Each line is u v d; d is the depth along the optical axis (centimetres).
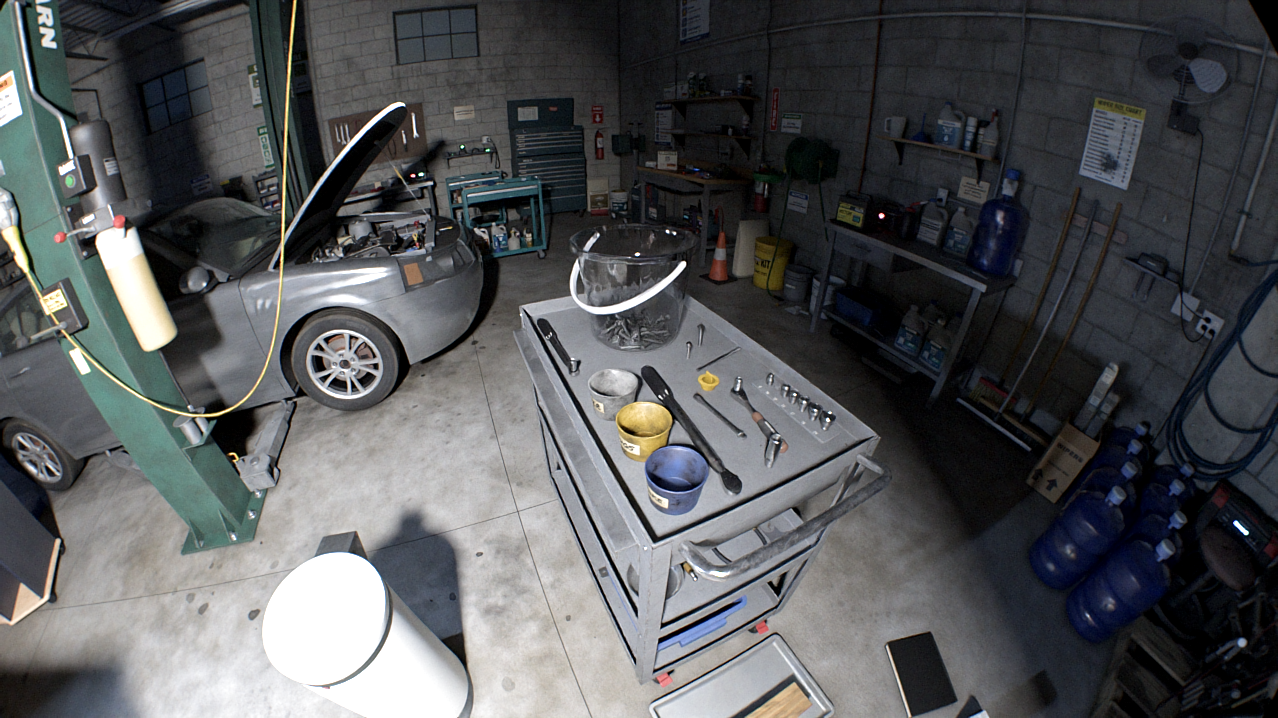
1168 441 100.1
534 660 106.9
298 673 50.3
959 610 107.6
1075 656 78.2
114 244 67.5
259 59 213.8
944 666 90.8
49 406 101.1
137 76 239.1
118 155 272.3
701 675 103.0
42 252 50.4
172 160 325.9
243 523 134.7
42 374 94.3
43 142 38.9
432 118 483.1
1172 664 50.3
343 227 270.5
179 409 109.8
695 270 395.8
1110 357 131.8
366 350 199.8
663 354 98.1
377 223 302.3
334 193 238.1
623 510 59.2
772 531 94.2
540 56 495.1
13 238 39.3
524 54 484.9
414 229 276.3
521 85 509.0
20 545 60.9
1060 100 119.3
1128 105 87.5
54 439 107.7
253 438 184.7
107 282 74.4
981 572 118.2
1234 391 67.3
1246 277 57.3
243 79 329.8
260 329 160.3
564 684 101.0
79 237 59.5
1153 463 109.3
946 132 180.1
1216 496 67.0
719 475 64.0
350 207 494.3
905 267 216.4
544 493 165.6
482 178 497.2
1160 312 102.0
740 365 93.8
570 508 143.6
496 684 99.4
